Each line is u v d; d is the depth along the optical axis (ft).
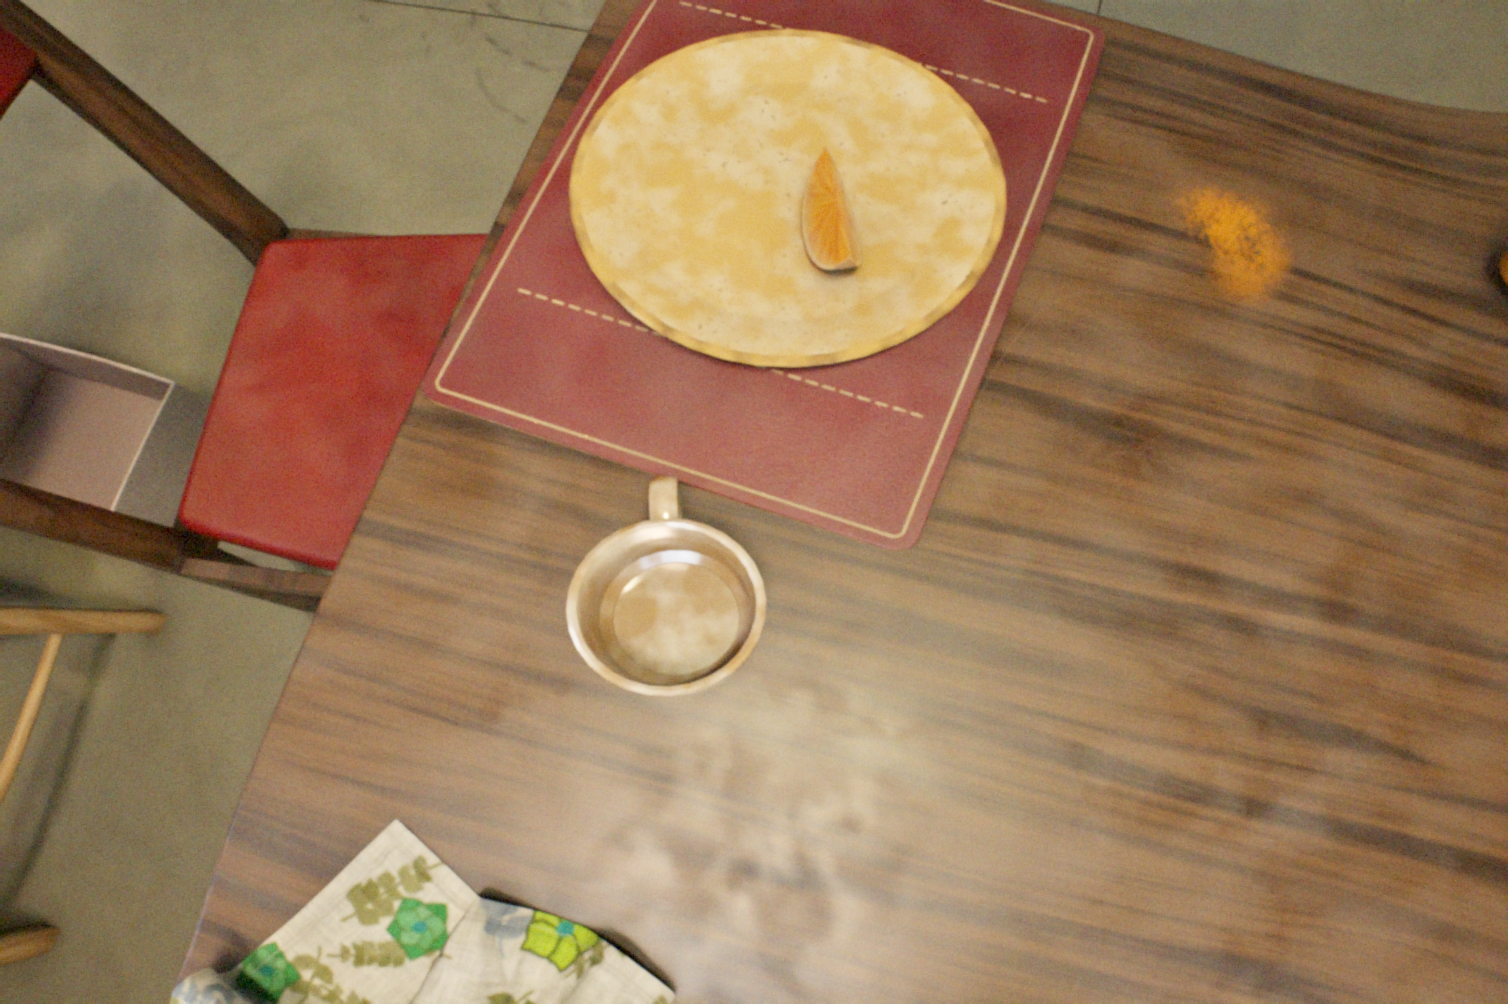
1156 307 1.591
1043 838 1.367
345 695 1.419
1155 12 4.766
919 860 1.359
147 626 3.793
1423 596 1.460
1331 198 1.656
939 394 1.531
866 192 1.606
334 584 1.464
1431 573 1.470
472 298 1.574
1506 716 1.408
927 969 1.319
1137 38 1.748
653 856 1.359
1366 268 1.617
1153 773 1.391
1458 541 1.484
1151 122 1.693
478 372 1.539
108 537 2.292
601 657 1.300
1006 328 1.580
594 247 1.535
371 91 4.606
